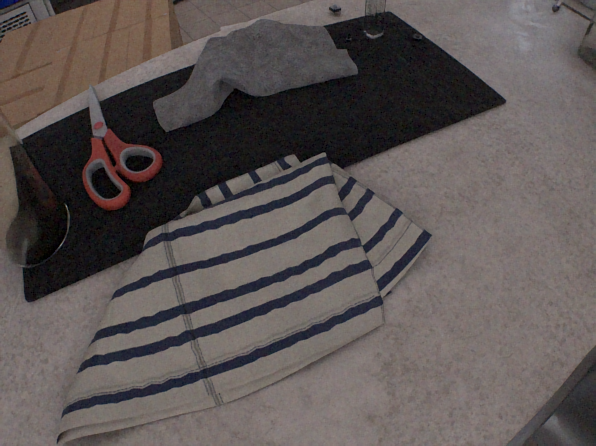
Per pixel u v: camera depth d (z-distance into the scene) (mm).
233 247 305
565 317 272
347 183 336
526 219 325
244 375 257
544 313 275
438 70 440
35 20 1858
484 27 515
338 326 272
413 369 259
